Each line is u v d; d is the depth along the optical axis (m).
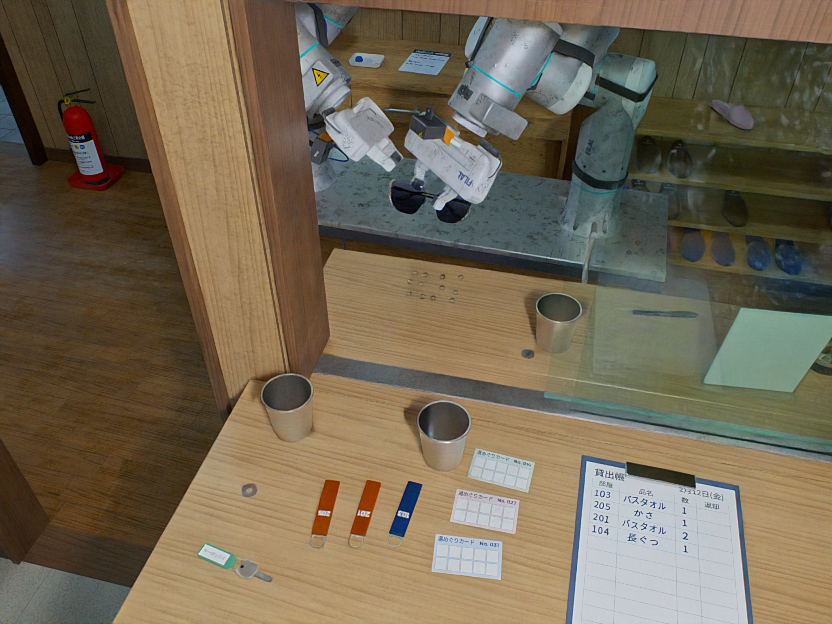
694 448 1.083
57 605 1.861
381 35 2.817
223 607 0.895
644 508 0.998
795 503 1.009
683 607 0.890
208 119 0.883
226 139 0.896
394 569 0.934
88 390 2.436
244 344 1.144
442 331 1.282
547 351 1.239
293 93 0.936
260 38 0.816
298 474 1.048
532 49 1.077
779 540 0.965
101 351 2.580
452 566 0.936
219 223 0.989
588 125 1.617
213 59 0.827
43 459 2.216
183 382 2.463
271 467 1.057
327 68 1.094
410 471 1.052
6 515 1.868
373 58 2.612
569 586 0.913
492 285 1.382
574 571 0.928
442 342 1.261
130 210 3.286
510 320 1.305
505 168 2.690
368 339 1.267
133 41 0.830
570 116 2.455
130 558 1.962
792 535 0.971
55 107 3.422
